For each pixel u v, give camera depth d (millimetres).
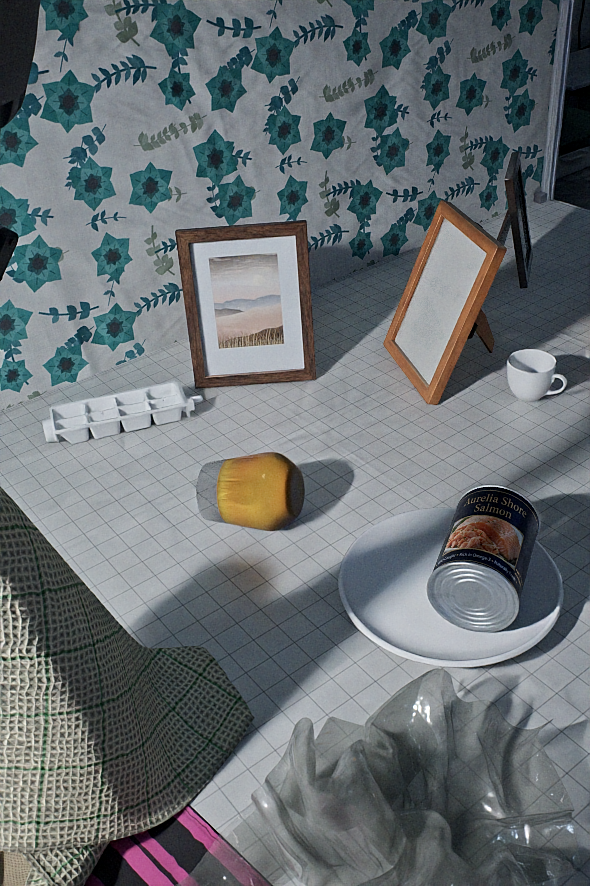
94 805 644
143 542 973
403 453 1079
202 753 743
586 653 810
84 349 1254
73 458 1112
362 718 767
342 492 1024
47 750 614
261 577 917
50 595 593
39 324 1194
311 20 1247
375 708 774
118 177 1171
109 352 1282
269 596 894
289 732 759
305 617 868
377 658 820
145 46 1115
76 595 625
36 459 1115
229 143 1252
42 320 1194
